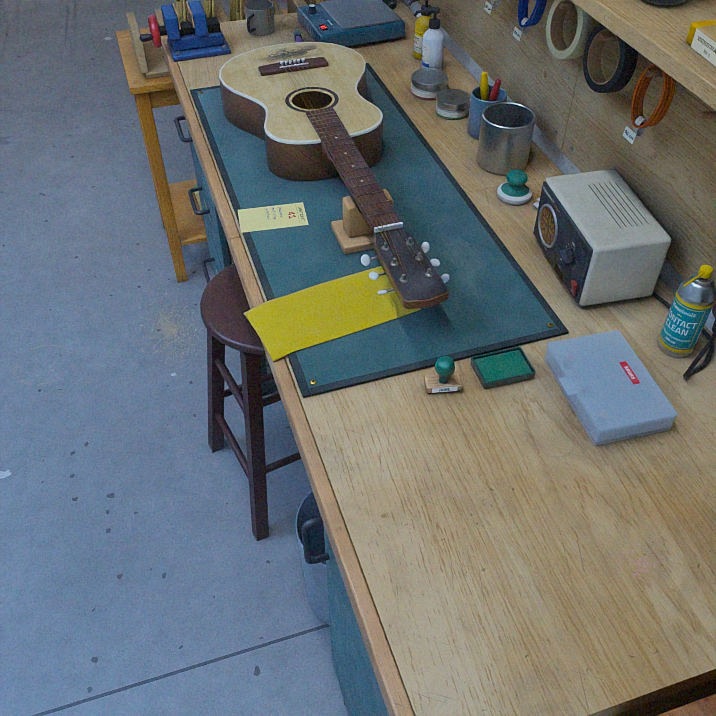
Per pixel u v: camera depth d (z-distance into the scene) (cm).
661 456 102.0
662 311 121.6
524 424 105.8
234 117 159.3
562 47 130.5
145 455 209.4
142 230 280.0
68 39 392.5
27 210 288.9
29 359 234.8
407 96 170.9
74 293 255.9
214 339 176.4
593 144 134.5
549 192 124.2
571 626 85.7
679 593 88.4
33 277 261.8
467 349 115.2
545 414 107.1
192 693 165.3
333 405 108.3
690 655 83.4
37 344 239.3
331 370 112.3
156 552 188.8
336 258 130.4
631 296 121.4
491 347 115.5
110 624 176.1
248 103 153.6
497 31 158.3
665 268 126.3
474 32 168.3
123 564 186.6
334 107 149.2
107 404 222.1
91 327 244.5
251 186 145.5
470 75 177.7
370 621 86.2
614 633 85.2
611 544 92.9
